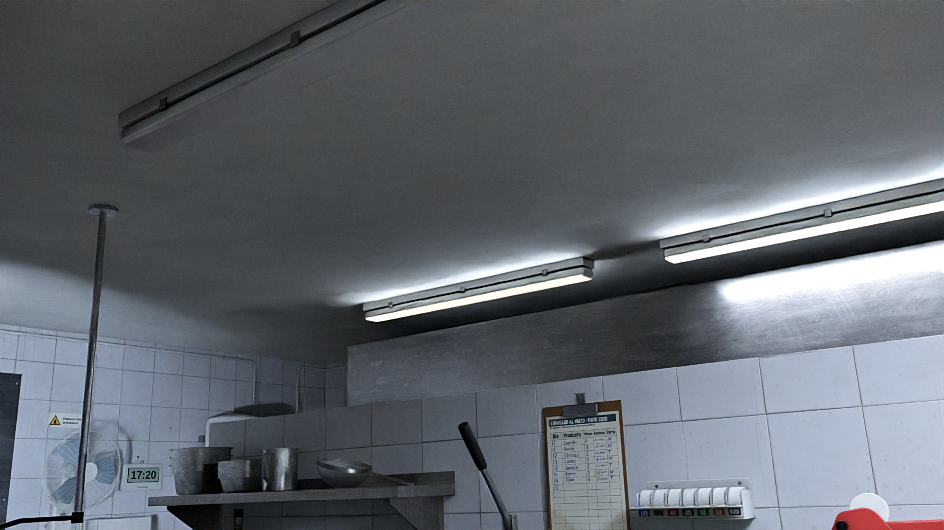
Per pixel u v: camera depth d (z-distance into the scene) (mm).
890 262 3021
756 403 1842
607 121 2136
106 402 4599
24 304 3831
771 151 2381
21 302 3790
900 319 2965
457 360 4119
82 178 2367
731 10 1649
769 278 3273
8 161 2229
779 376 1824
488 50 1762
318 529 2559
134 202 2576
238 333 4728
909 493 1632
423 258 3341
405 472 2398
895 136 2310
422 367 4244
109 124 2035
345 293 3878
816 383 1775
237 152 2233
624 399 2034
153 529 4684
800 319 3172
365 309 4083
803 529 1734
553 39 1729
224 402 5242
